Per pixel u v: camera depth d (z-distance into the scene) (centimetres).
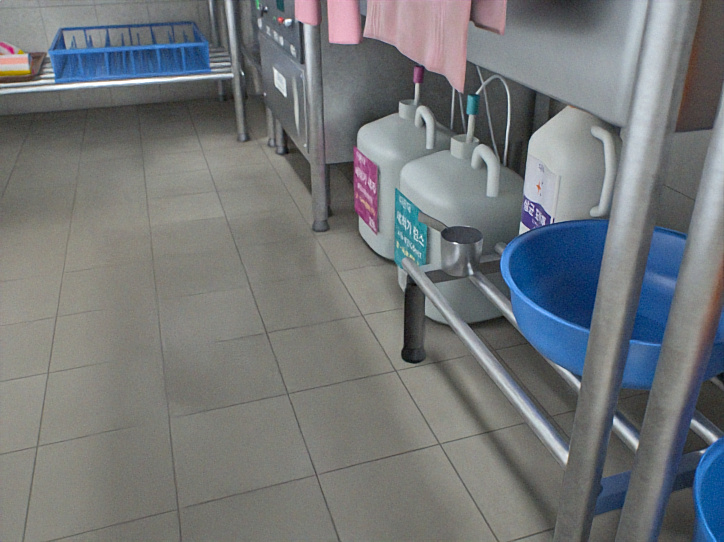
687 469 76.4
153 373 121.6
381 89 168.2
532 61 72.3
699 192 50.7
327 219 181.5
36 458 102.9
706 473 66.7
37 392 116.9
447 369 122.6
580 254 104.0
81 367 123.2
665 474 61.1
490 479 99.0
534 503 95.0
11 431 108.2
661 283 101.4
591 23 62.0
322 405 113.7
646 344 74.0
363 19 159.1
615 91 60.3
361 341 130.5
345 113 168.0
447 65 67.0
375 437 106.9
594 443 67.2
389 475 99.7
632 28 57.1
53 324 136.0
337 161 173.0
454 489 97.3
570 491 71.2
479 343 94.6
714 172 48.6
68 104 279.3
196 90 293.3
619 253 57.7
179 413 112.0
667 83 50.5
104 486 97.9
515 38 74.9
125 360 125.1
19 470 100.7
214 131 253.0
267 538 89.8
